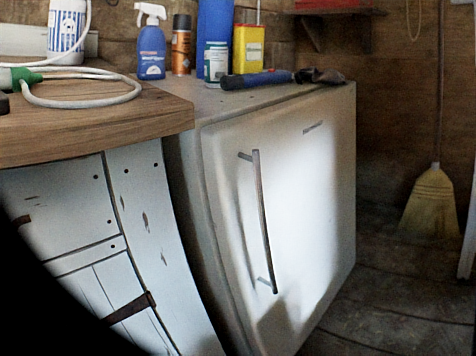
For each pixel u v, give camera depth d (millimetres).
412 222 910
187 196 331
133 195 210
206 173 312
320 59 1426
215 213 299
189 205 327
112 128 185
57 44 334
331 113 639
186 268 233
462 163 1054
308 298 411
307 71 729
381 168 1203
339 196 638
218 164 307
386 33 1300
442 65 1089
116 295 121
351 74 1343
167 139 363
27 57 315
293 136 480
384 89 1263
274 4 1347
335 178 627
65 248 102
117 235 169
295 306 361
